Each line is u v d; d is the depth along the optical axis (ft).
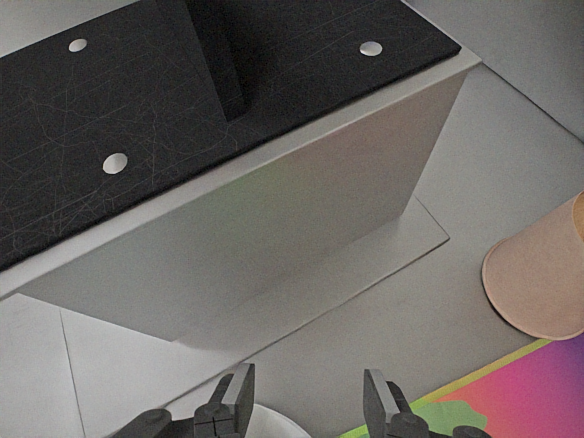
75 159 0.429
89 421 0.715
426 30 0.490
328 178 0.526
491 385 0.692
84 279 0.419
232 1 0.568
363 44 0.482
